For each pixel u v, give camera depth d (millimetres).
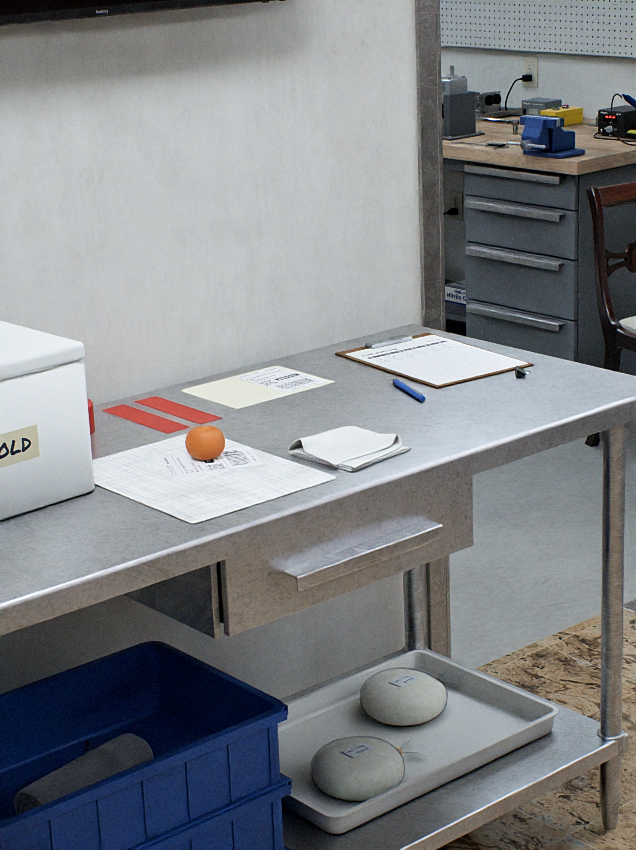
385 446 2822
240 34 3228
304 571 2618
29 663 3203
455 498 2840
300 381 3242
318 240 3453
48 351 2594
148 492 2684
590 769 3625
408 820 3070
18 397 2568
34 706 3002
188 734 3089
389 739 3351
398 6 3466
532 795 3185
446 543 2848
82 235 3091
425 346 3433
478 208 5878
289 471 2754
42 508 2640
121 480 2743
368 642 3776
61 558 2441
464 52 6803
